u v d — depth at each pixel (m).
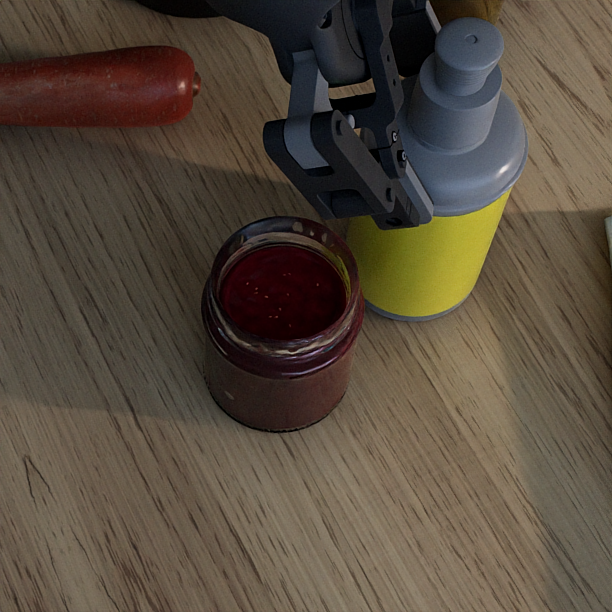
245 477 0.549
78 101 0.604
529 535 0.524
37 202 0.620
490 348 0.560
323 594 0.524
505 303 0.568
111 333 0.585
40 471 0.561
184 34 0.652
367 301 0.567
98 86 0.599
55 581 0.540
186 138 0.625
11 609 0.537
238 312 0.508
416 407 0.553
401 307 0.554
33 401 0.576
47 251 0.608
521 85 0.615
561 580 0.515
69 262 0.604
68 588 0.538
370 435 0.550
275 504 0.542
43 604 0.536
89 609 0.533
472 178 0.469
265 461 0.551
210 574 0.533
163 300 0.589
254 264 0.516
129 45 0.653
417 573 0.523
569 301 0.565
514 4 0.635
